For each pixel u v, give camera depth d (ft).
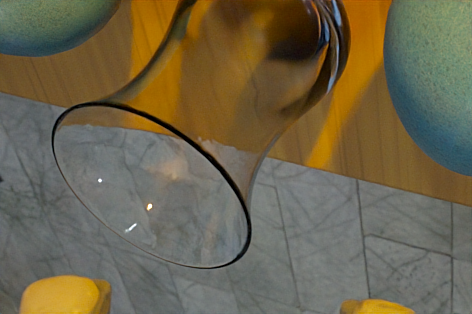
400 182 1.062
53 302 0.437
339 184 5.434
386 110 0.989
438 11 0.655
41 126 6.544
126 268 7.520
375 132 1.022
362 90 0.984
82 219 7.264
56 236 7.710
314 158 1.104
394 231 5.511
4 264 8.643
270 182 5.744
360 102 0.999
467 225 5.161
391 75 0.722
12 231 8.033
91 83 1.209
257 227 6.175
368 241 5.703
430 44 0.662
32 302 0.439
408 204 5.271
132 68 1.144
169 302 7.595
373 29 0.916
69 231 7.521
